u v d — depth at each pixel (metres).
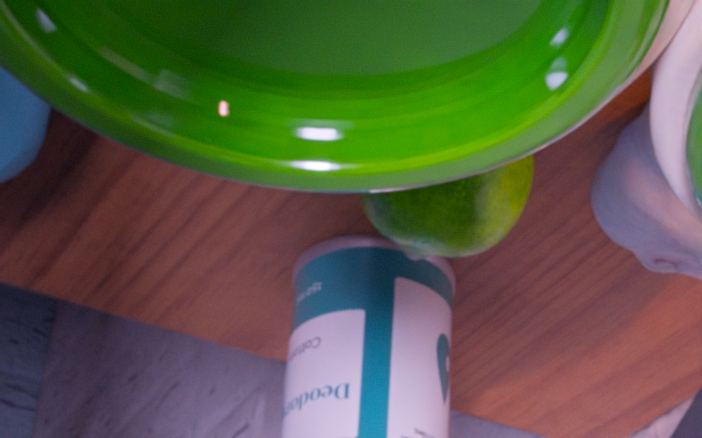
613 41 0.161
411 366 0.415
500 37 0.172
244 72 0.176
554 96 0.170
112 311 0.464
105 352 1.269
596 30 0.162
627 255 0.446
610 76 0.166
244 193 0.414
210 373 1.020
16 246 0.432
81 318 1.377
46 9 0.161
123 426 1.166
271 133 0.179
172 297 0.458
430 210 0.355
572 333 0.484
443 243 0.362
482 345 0.489
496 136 0.175
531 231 0.434
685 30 0.170
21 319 1.450
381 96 0.180
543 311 0.472
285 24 0.169
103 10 0.166
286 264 0.445
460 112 0.178
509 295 0.463
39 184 0.408
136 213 0.420
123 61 0.171
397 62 0.175
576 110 0.171
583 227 0.433
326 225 0.428
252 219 0.425
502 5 0.167
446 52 0.174
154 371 1.134
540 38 0.171
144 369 1.160
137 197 0.414
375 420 0.401
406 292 0.426
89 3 0.165
